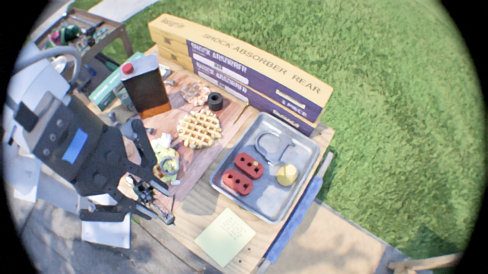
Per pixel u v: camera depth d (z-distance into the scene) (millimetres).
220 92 721
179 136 618
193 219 544
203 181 590
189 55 670
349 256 1125
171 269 1043
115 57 1665
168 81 708
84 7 2292
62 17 752
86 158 157
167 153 587
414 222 1206
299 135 638
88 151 158
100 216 193
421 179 1341
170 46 685
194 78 742
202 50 611
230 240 524
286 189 593
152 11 2045
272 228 549
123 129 214
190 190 576
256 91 630
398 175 1357
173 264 1057
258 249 522
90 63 1048
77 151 148
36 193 473
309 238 1172
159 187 256
